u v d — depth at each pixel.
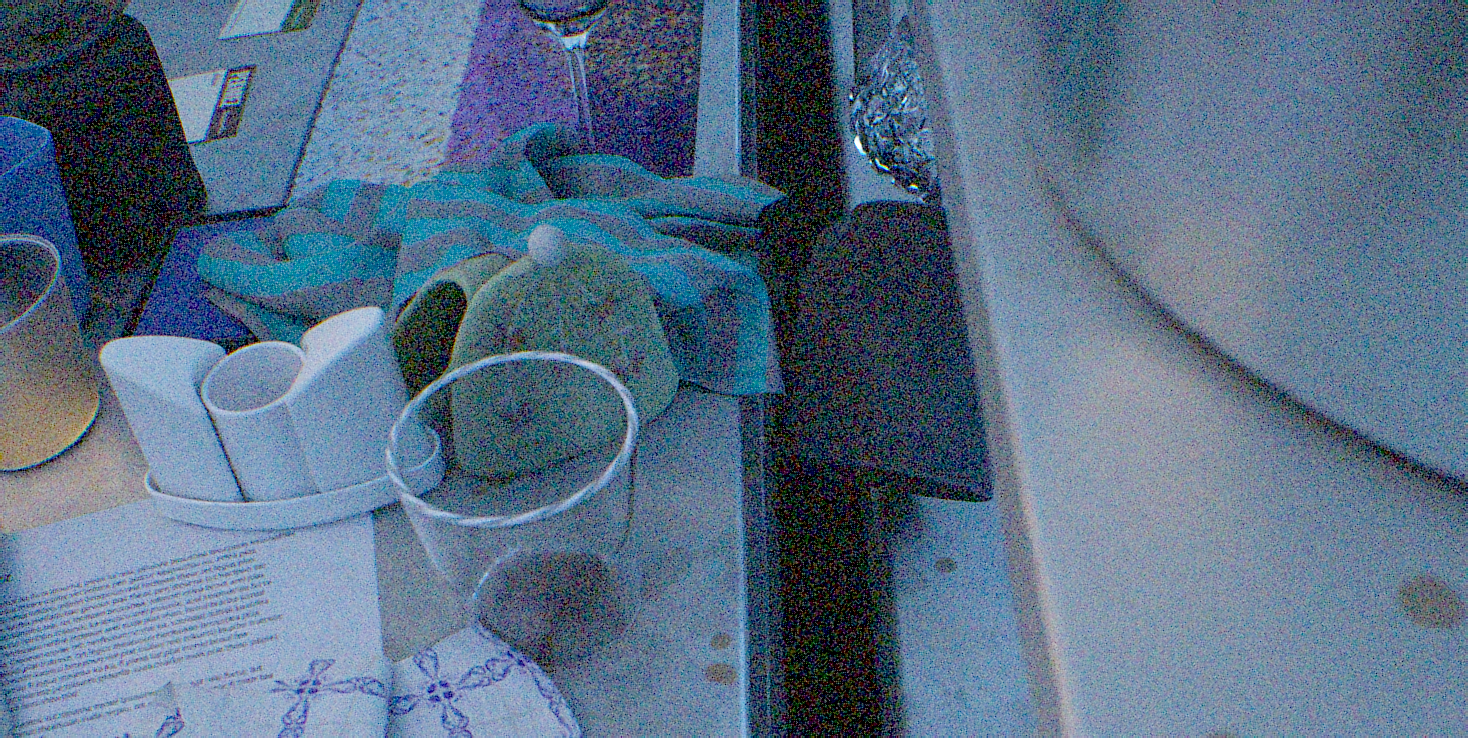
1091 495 0.263
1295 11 0.220
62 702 0.548
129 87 0.661
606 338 0.577
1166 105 0.257
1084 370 0.283
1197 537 0.257
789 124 1.911
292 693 0.529
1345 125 0.226
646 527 0.594
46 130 0.624
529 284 0.542
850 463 0.620
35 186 0.622
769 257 1.919
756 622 1.039
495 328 0.550
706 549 0.586
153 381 0.543
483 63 0.823
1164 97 0.256
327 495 0.586
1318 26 0.218
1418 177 0.223
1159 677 0.239
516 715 0.538
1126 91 0.266
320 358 0.548
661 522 0.595
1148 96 0.260
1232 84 0.239
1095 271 0.302
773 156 1.949
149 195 0.702
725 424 0.629
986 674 0.649
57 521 0.608
